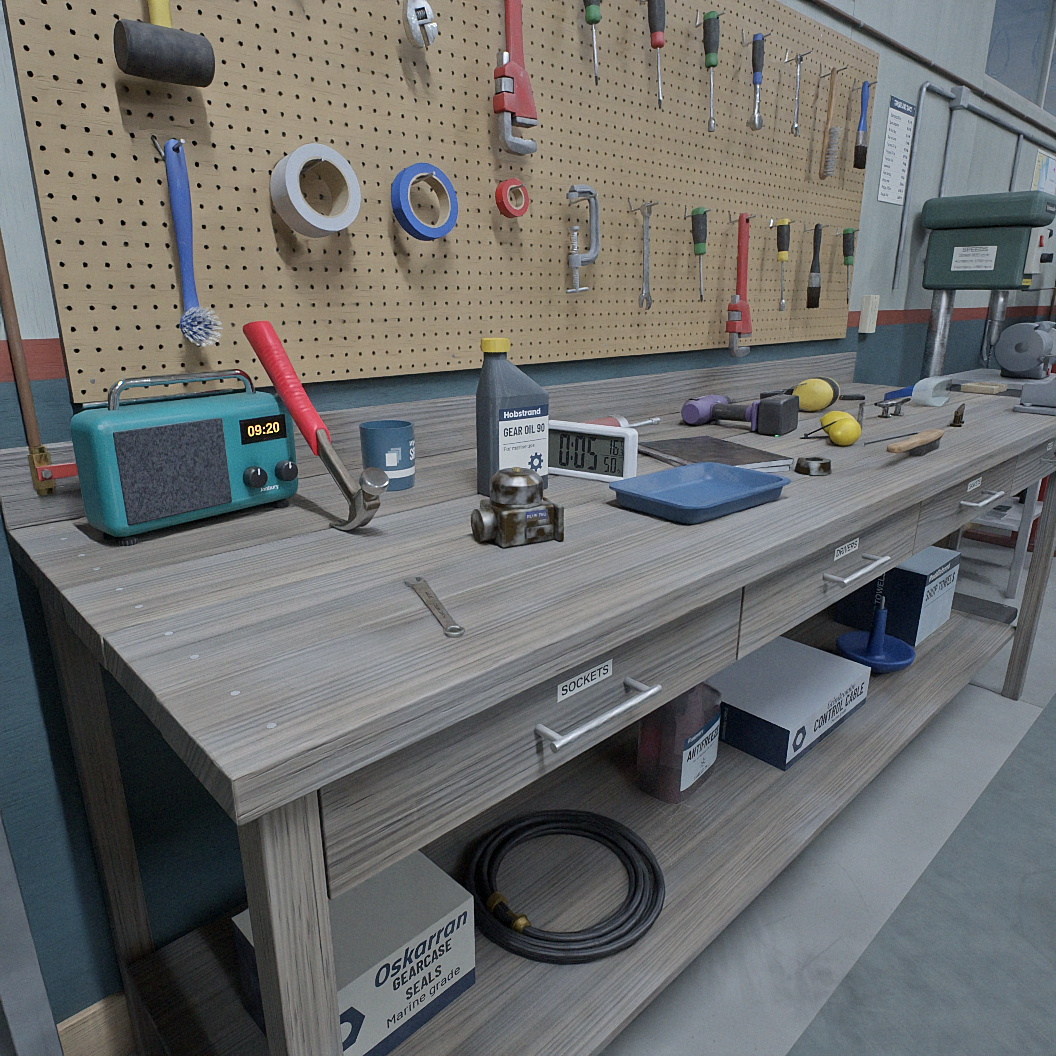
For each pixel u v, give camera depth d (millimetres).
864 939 1434
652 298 1692
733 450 1326
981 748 2039
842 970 1368
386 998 964
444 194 1203
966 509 1469
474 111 1263
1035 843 1684
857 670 1798
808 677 1765
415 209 1227
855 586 1153
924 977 1353
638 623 728
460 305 1332
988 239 2454
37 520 952
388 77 1145
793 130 1845
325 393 1211
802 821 1431
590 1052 994
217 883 1273
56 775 1054
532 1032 1020
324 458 938
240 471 959
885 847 1674
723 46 1668
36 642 1000
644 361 1753
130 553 854
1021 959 1388
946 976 1355
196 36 896
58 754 1050
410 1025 1010
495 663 604
